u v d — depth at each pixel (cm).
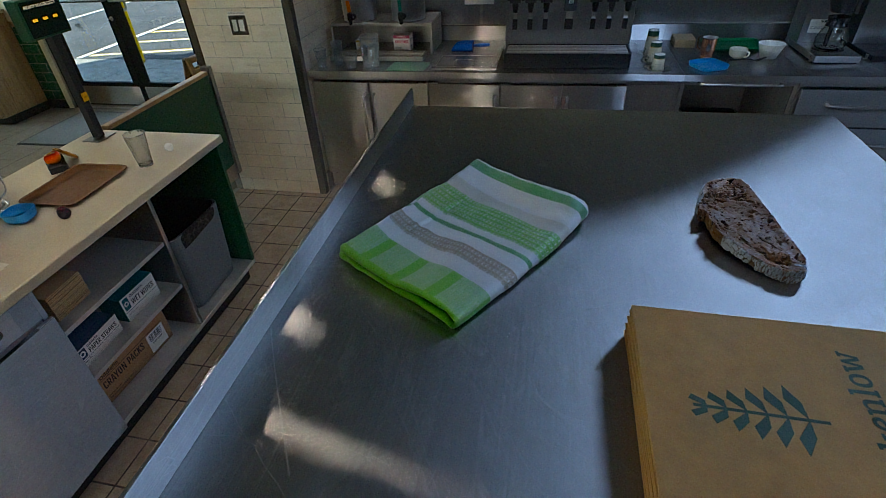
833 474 28.5
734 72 282.6
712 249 50.9
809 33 303.0
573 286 47.5
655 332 38.0
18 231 183.6
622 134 74.4
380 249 51.3
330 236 56.6
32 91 558.2
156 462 32.3
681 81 286.1
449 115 84.2
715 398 33.0
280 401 38.5
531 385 38.5
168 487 33.3
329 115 348.0
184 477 33.9
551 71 301.5
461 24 370.2
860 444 29.9
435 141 76.0
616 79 292.7
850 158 64.8
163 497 32.8
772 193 58.9
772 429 31.0
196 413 35.9
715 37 301.6
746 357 35.6
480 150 72.6
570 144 72.6
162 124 300.9
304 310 46.8
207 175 263.8
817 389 33.2
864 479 28.2
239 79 340.3
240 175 388.1
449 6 364.5
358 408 37.6
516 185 58.8
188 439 35.2
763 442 30.3
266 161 375.3
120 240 225.0
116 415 199.7
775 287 45.9
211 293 268.1
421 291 44.9
